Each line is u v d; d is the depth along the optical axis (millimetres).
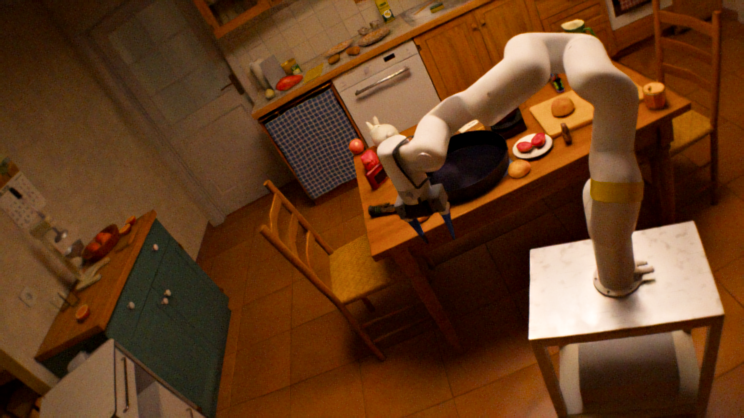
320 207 3483
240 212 4100
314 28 3284
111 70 3273
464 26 2829
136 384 1717
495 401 1689
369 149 2079
